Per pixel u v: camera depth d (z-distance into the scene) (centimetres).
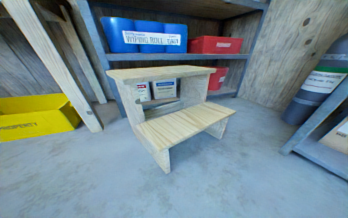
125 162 51.1
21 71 82.2
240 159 53.0
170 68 52.0
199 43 89.1
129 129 72.9
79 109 58.9
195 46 94.8
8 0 34.2
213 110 54.0
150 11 89.7
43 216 34.2
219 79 111.6
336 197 39.3
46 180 43.7
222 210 35.8
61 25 71.8
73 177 44.8
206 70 49.2
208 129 68.2
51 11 54.6
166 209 35.9
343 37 52.5
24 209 35.6
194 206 36.7
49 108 87.2
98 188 41.3
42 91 93.0
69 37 76.0
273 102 98.9
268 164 50.7
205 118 47.4
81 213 34.9
